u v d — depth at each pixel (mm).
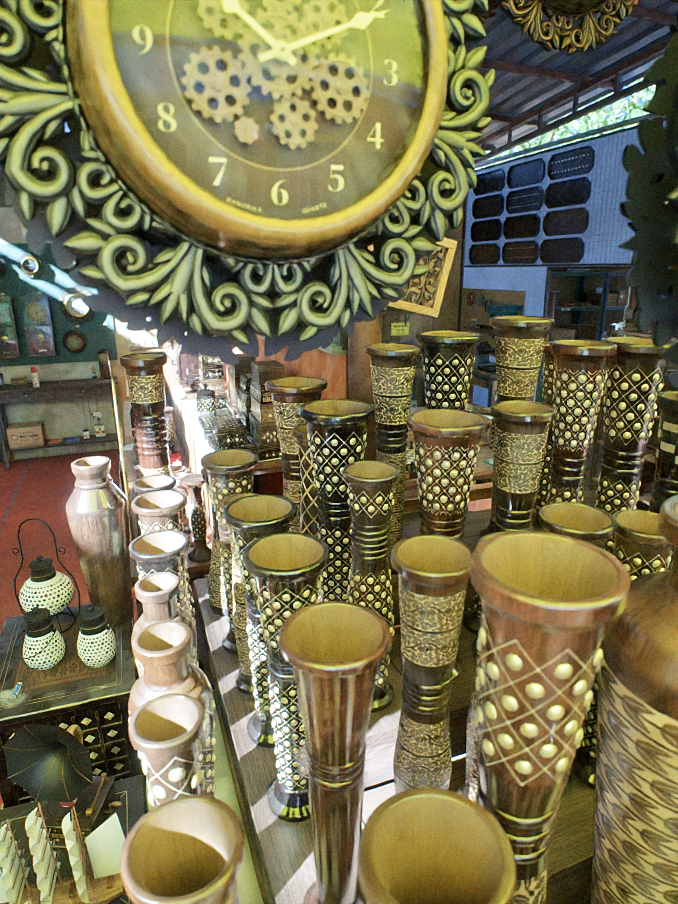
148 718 700
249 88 520
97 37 440
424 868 573
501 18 3737
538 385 5778
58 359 5491
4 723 1317
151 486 1569
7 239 5065
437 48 549
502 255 5966
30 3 466
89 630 1453
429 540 826
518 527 1086
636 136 4298
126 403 4424
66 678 1454
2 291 5156
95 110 482
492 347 6384
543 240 5349
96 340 5568
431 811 567
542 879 631
